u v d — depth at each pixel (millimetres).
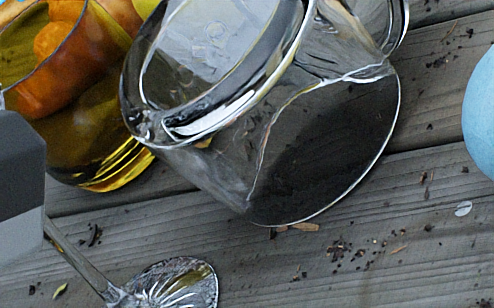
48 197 744
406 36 637
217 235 618
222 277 593
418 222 538
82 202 718
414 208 546
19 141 88
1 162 85
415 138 579
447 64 601
